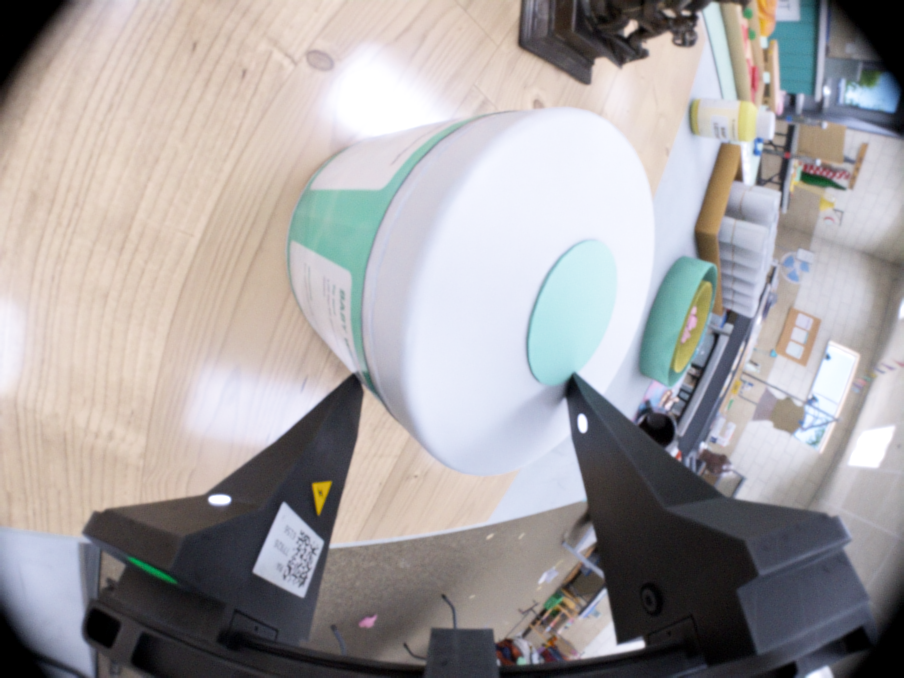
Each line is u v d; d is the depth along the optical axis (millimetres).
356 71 122
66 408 96
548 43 161
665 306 422
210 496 60
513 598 3657
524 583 3583
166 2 65
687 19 103
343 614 1591
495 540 2336
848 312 3627
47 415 90
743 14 347
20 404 80
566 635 5486
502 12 144
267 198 126
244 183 117
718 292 596
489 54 154
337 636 1512
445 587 2208
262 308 143
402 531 276
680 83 286
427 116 152
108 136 76
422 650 2684
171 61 78
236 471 68
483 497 336
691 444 874
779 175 2089
